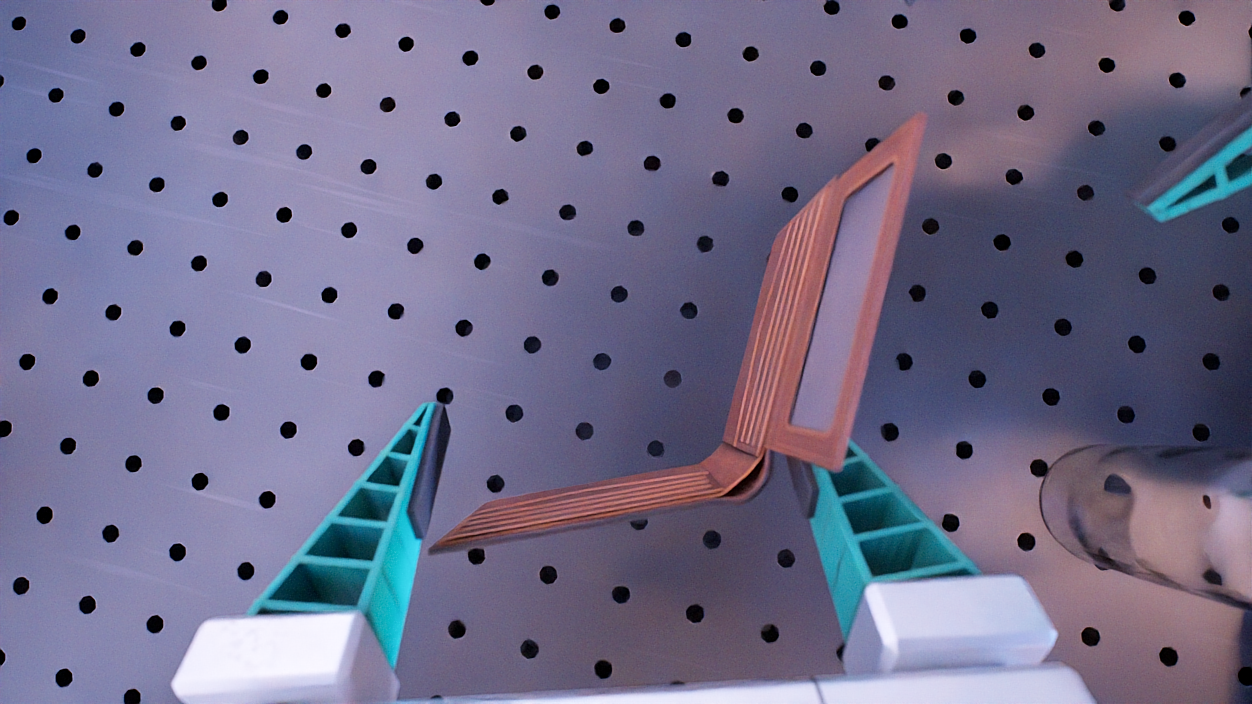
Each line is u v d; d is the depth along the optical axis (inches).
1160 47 9.43
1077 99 9.37
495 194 9.57
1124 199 9.17
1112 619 8.49
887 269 3.89
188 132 9.74
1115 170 9.23
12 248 9.60
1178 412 8.79
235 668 3.81
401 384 9.17
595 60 9.68
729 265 9.23
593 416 9.03
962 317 9.04
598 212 9.39
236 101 9.78
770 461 5.42
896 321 9.06
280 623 4.03
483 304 9.27
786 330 5.73
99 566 8.99
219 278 9.44
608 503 5.76
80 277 9.51
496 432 9.04
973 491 8.75
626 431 8.99
